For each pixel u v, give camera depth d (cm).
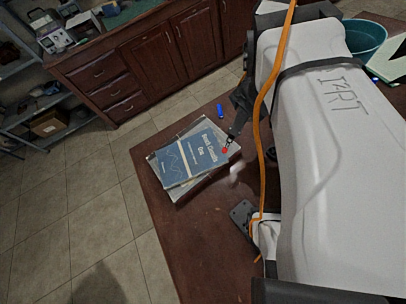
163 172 53.2
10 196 196.3
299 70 10.0
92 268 135.7
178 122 69.5
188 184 50.7
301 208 6.2
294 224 6.1
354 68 9.5
